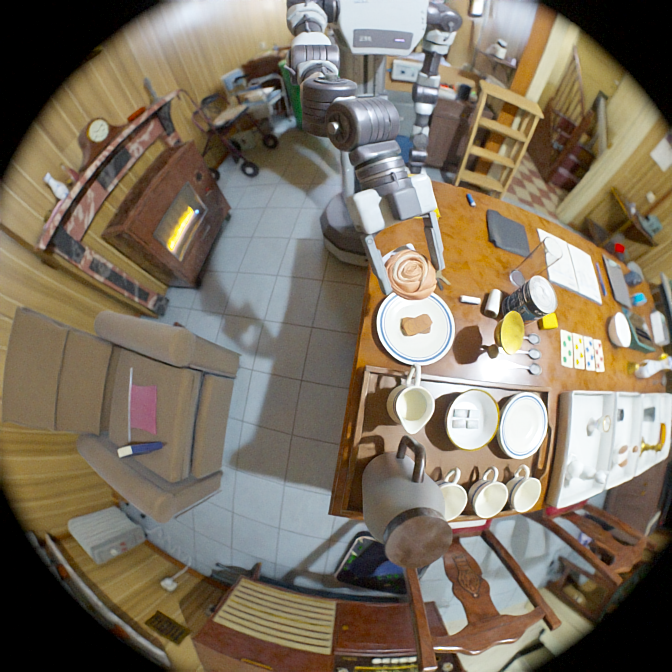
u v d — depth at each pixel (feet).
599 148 3.408
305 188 5.295
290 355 4.120
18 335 0.810
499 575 2.593
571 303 1.603
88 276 2.302
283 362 4.088
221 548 3.007
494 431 1.194
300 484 3.488
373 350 1.534
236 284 4.554
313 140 6.055
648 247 2.780
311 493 3.441
